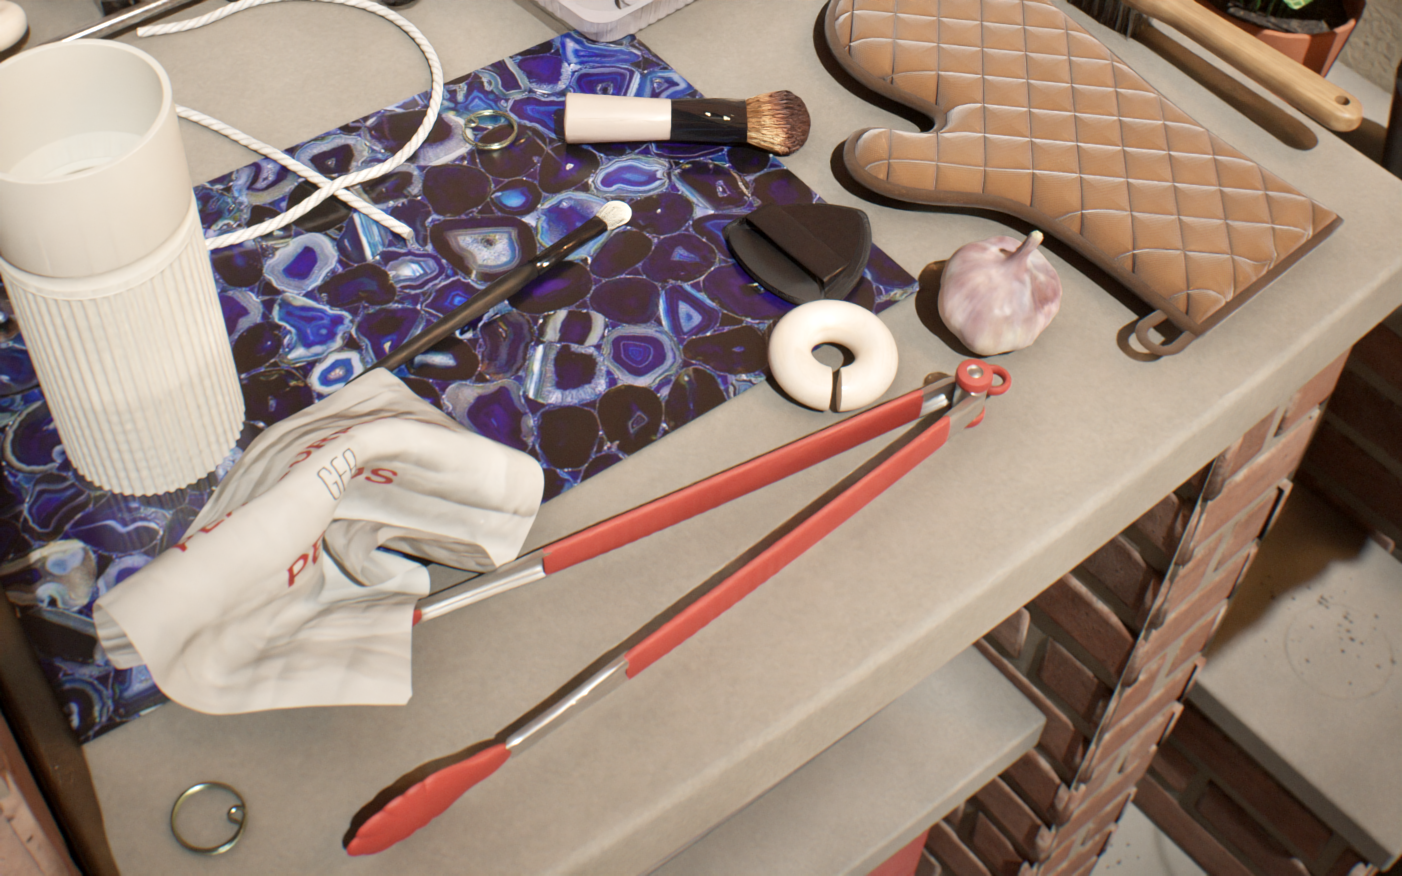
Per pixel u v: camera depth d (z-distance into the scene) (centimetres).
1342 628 124.1
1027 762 108.0
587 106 80.3
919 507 64.6
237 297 71.9
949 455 66.8
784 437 67.4
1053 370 70.8
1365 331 78.8
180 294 58.6
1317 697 118.9
